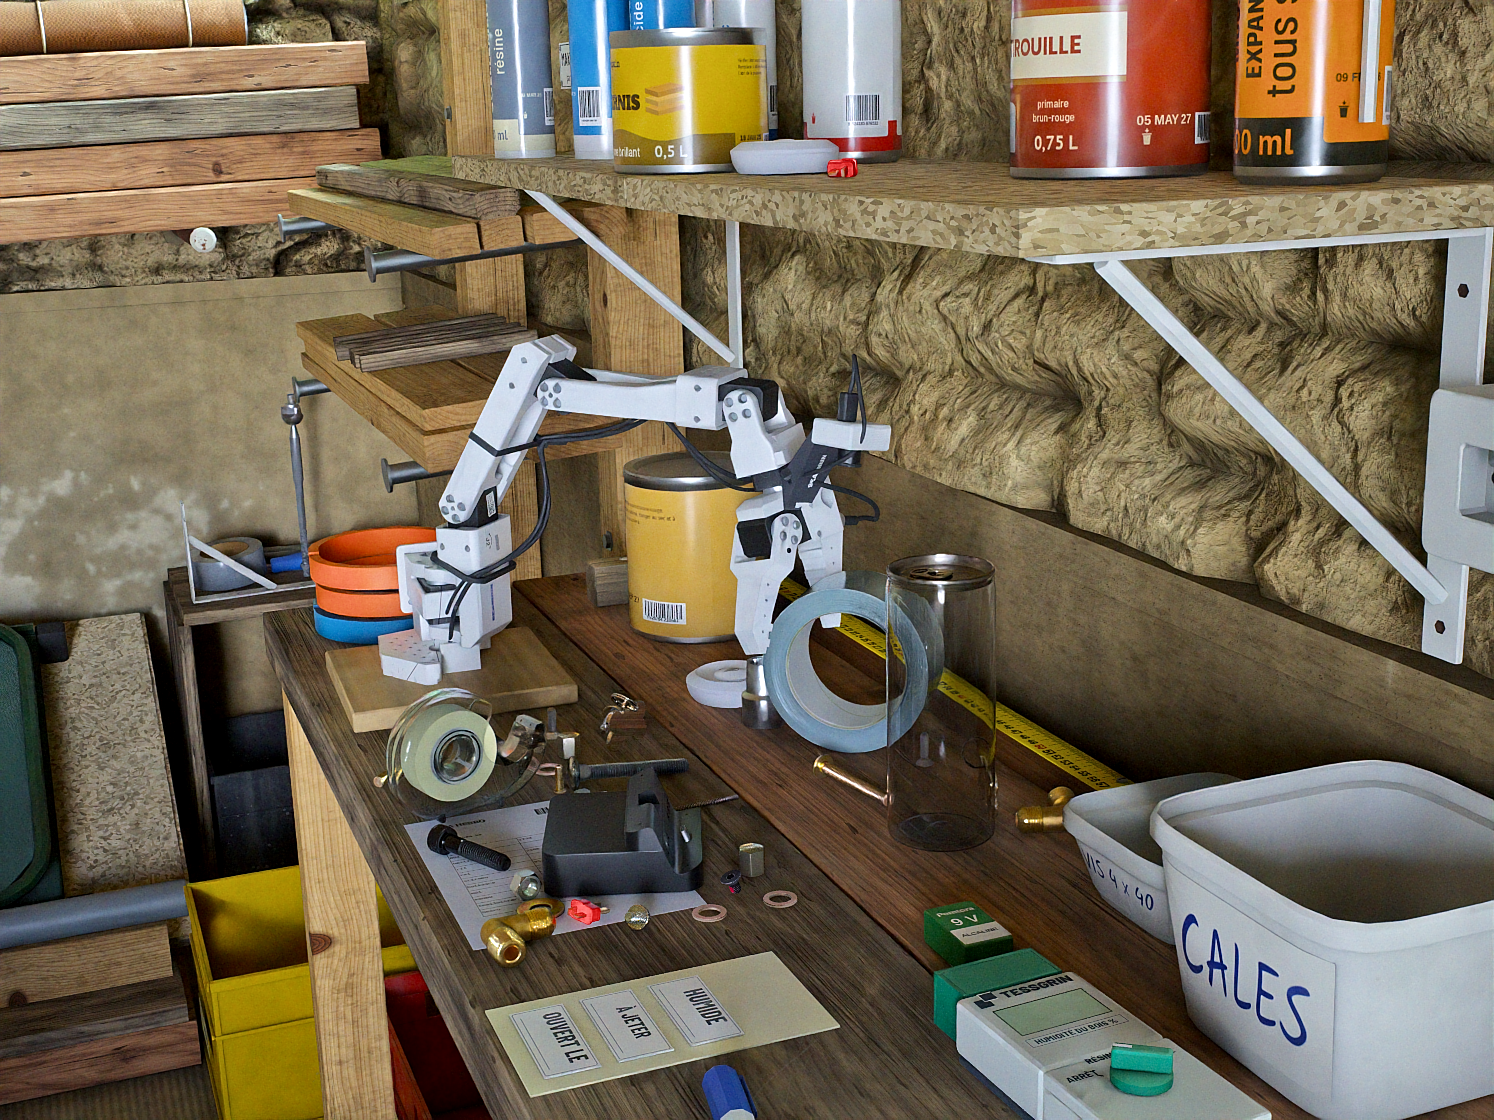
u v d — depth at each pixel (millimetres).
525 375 1215
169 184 2596
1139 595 1081
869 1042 817
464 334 2000
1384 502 889
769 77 1422
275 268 3063
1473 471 763
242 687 3150
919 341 1343
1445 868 833
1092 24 871
